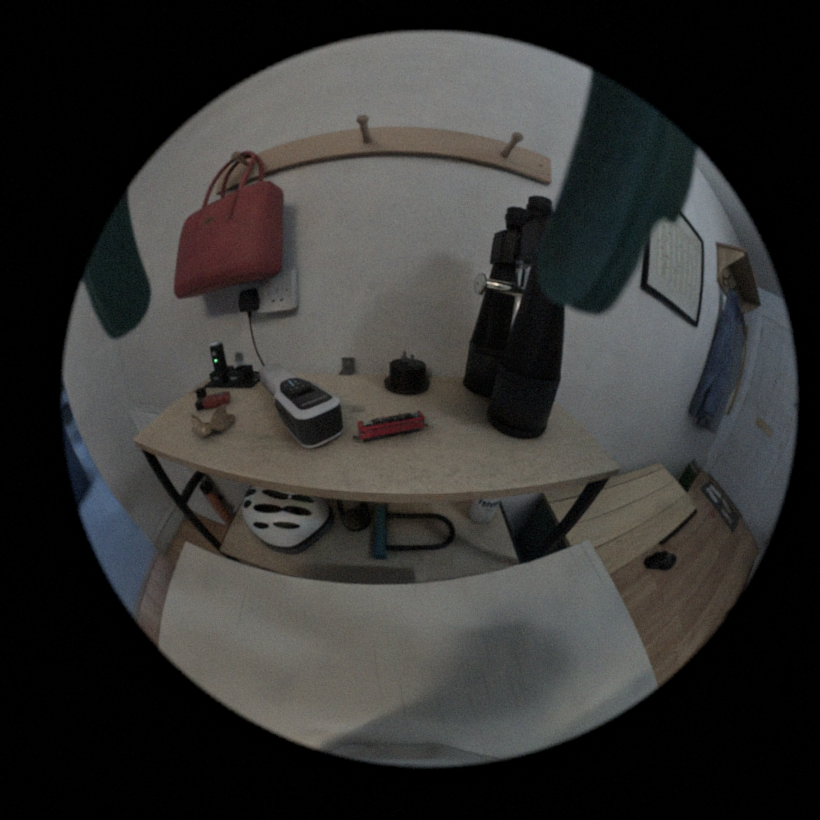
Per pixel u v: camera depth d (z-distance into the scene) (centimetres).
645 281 40.7
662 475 73.9
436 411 36.8
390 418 29.3
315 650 9.6
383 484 22.5
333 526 52.3
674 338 51.8
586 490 29.7
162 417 24.0
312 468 23.1
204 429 22.2
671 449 86.9
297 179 27.7
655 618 32.4
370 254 39.1
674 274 39.4
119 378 32.0
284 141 20.5
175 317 35.4
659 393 63.2
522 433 30.6
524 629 12.8
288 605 13.0
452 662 10.4
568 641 10.3
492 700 6.1
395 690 7.4
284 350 46.3
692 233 28.5
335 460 24.8
